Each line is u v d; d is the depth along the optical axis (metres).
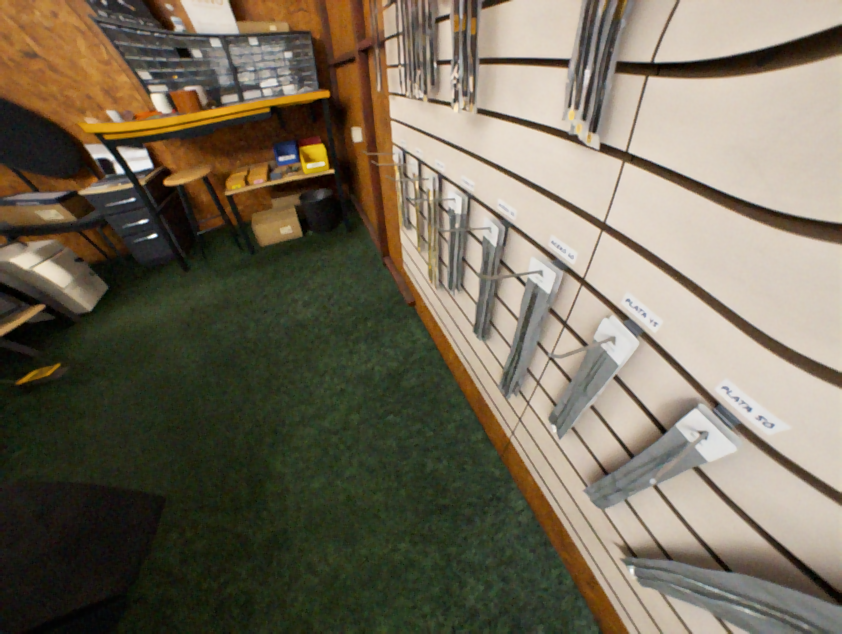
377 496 0.820
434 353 1.254
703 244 0.200
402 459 0.914
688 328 0.231
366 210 2.021
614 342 0.307
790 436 0.170
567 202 0.348
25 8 1.223
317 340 1.299
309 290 1.562
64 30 1.261
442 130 0.563
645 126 0.211
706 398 0.225
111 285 1.639
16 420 0.955
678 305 0.236
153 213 1.422
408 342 1.293
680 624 0.307
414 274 1.107
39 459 0.850
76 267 1.399
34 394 1.030
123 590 0.609
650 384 0.285
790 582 0.201
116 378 1.092
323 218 1.965
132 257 1.918
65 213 1.349
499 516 0.771
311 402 1.066
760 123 0.145
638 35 0.186
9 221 1.302
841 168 0.129
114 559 0.603
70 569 0.547
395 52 0.645
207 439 0.922
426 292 1.024
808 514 0.177
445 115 0.532
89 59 1.315
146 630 0.581
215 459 0.873
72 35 1.271
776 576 0.206
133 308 1.460
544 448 0.545
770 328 0.166
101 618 0.568
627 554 0.359
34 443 0.886
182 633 0.572
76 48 1.291
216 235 2.091
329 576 0.639
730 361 0.197
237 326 1.368
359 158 1.740
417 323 1.378
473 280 0.645
